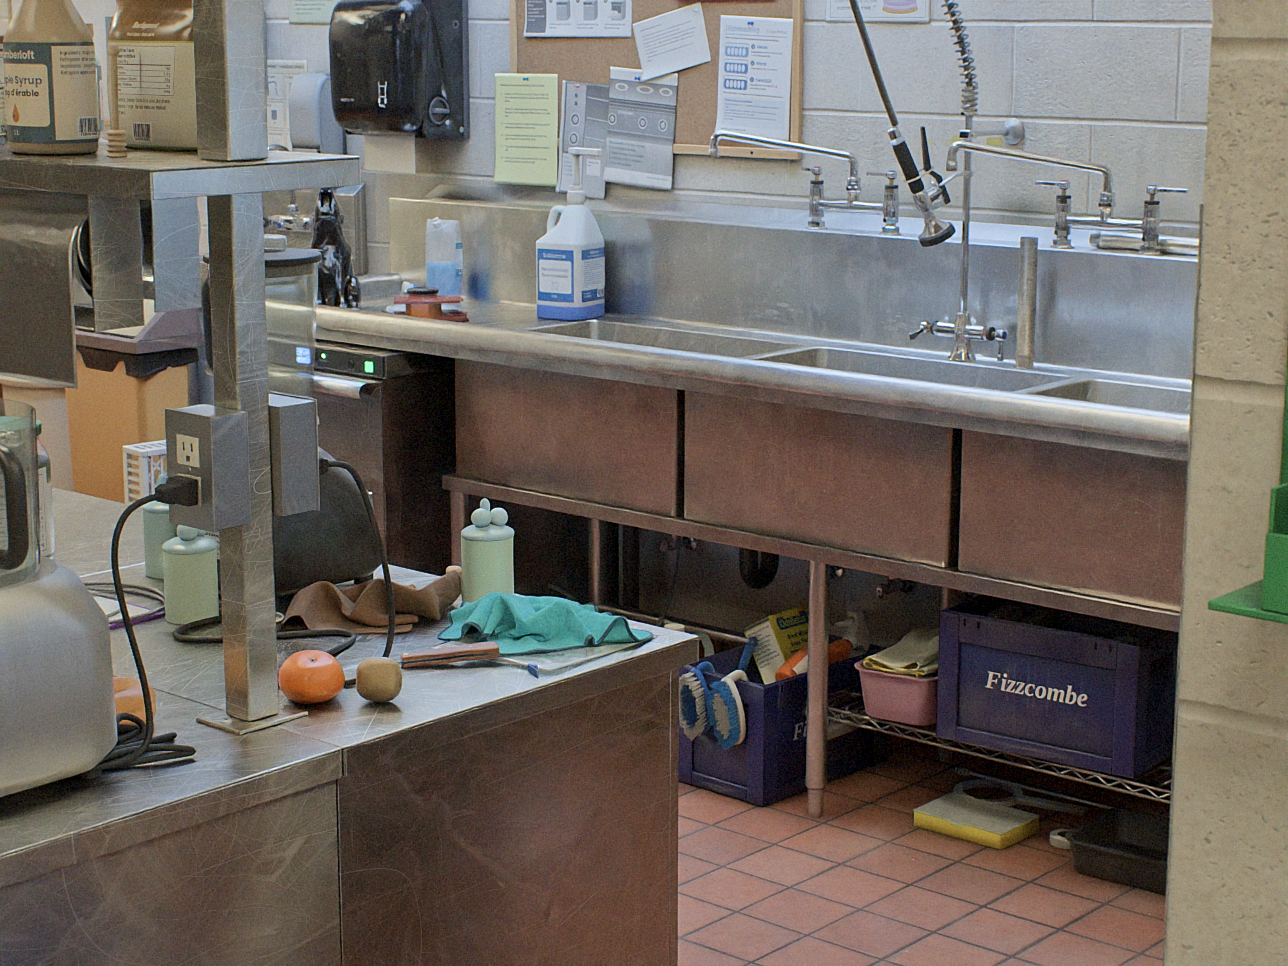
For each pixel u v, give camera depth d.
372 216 6.256
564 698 2.498
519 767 2.473
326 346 5.280
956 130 4.973
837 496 4.489
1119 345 4.639
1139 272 4.585
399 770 2.336
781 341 5.118
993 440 4.229
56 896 2.033
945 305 4.904
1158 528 4.028
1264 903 1.393
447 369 5.306
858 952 3.997
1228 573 1.376
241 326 2.244
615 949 2.639
